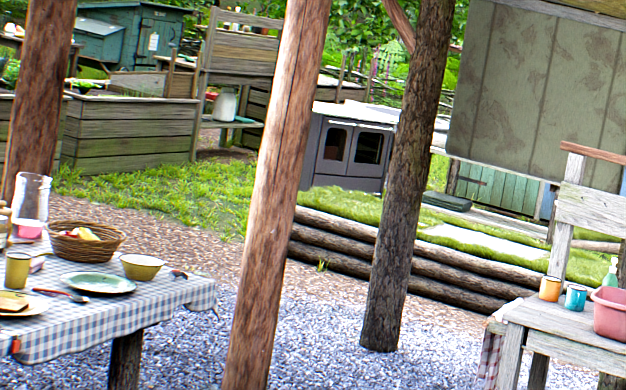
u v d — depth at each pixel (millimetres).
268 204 4958
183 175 9918
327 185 9448
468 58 6345
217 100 11465
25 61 5493
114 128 9253
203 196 9296
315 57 4983
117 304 3348
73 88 9627
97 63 12406
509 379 4046
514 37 6290
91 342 3213
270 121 4958
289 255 7863
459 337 6863
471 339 6885
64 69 5600
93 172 9093
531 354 6855
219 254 7507
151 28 12622
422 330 6833
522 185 11591
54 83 5552
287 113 4945
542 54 6256
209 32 10673
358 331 6524
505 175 11629
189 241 7668
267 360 5068
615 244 8842
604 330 4009
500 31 6307
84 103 8841
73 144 8864
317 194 8223
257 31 11705
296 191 5049
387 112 11787
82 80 9836
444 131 11673
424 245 7647
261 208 4959
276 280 5027
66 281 3384
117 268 3726
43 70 5501
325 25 5003
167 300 3574
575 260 8104
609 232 4458
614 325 3998
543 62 6254
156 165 9928
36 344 2983
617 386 5885
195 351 5503
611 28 6168
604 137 6173
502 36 6304
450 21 6155
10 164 5513
